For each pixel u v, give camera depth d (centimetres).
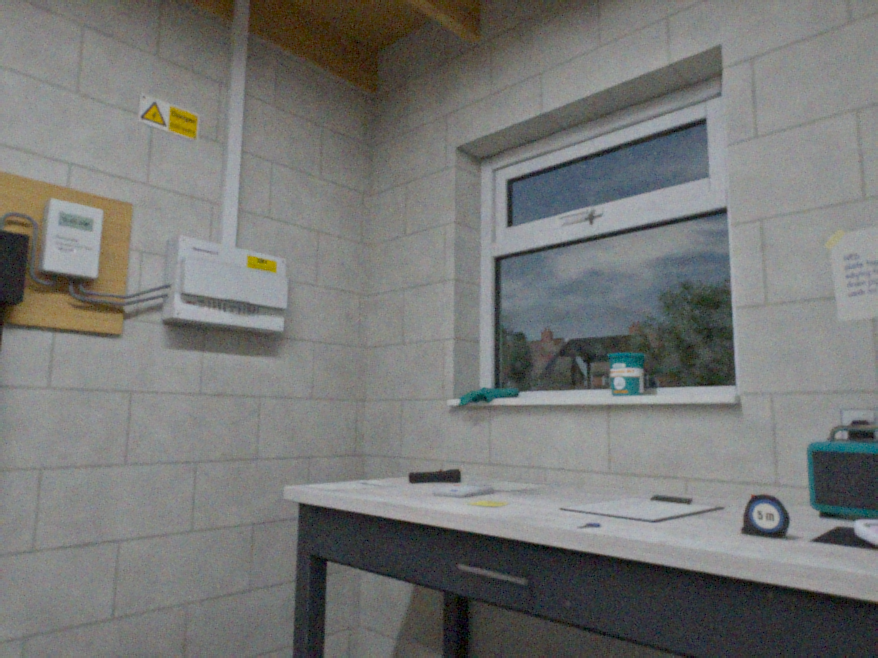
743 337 161.6
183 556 201.9
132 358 195.5
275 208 238.2
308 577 167.3
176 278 198.2
